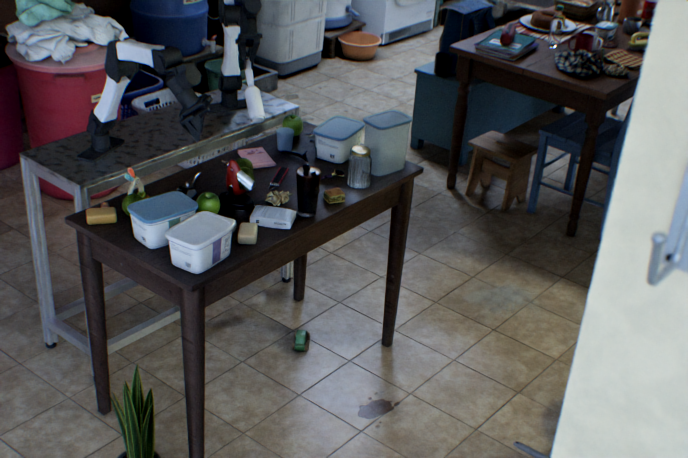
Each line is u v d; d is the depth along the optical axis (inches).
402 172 136.74
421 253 180.08
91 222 118.65
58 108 177.44
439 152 218.95
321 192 130.03
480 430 138.56
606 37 194.04
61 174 127.25
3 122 193.68
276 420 137.78
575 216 186.32
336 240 182.30
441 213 194.02
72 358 147.09
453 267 176.48
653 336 44.88
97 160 131.29
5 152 197.13
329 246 180.25
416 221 190.53
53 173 127.99
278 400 141.58
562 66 178.08
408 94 248.04
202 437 123.88
